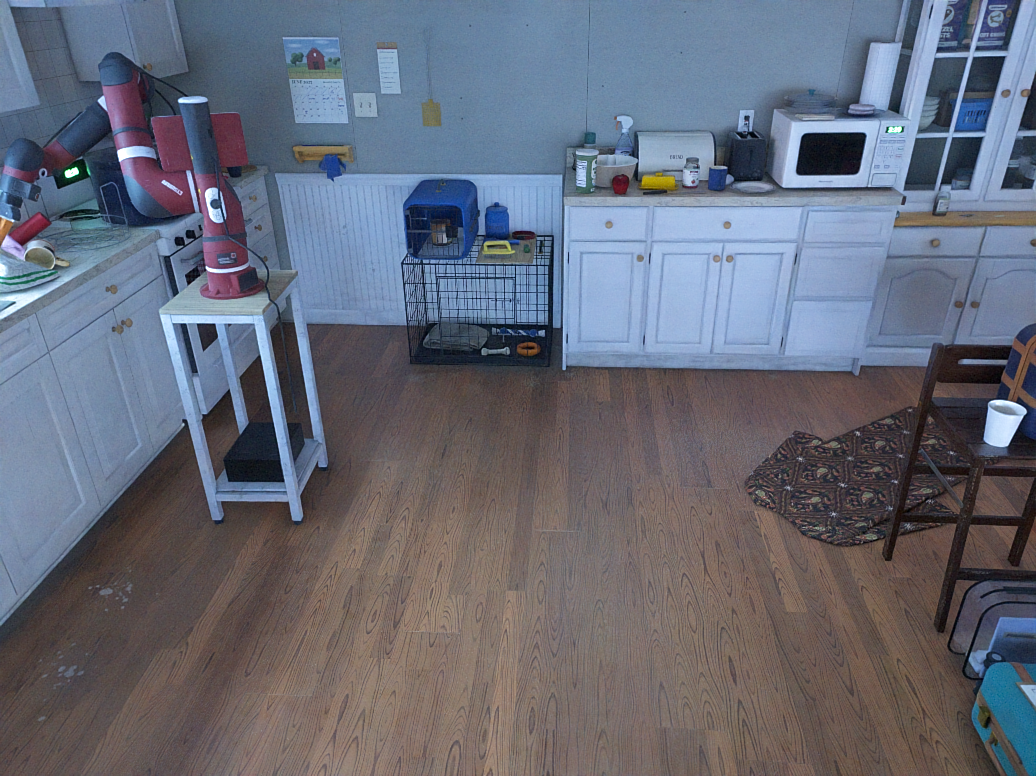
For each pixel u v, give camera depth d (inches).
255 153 163.81
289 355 165.70
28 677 89.81
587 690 86.61
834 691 86.32
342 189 165.86
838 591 100.16
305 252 173.19
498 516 114.80
